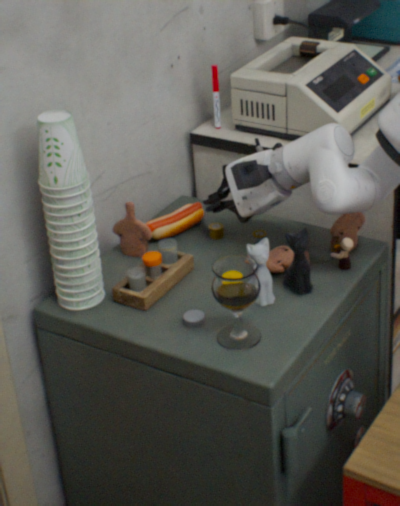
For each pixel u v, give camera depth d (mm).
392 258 1736
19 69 1409
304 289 1515
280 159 1528
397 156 1458
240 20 1980
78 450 1623
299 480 1480
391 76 2094
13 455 1551
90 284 1498
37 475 1640
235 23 1964
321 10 2116
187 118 1864
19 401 1557
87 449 1608
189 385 1397
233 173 1501
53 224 1440
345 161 1483
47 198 1427
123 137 1681
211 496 1483
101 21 1563
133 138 1710
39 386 1598
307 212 1794
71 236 1448
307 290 1514
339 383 1545
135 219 1619
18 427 1549
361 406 1553
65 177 1404
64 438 1630
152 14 1690
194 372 1379
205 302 1511
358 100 1793
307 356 1408
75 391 1555
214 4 1875
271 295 1492
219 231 1690
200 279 1575
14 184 1447
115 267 1624
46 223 1471
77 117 1554
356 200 1464
